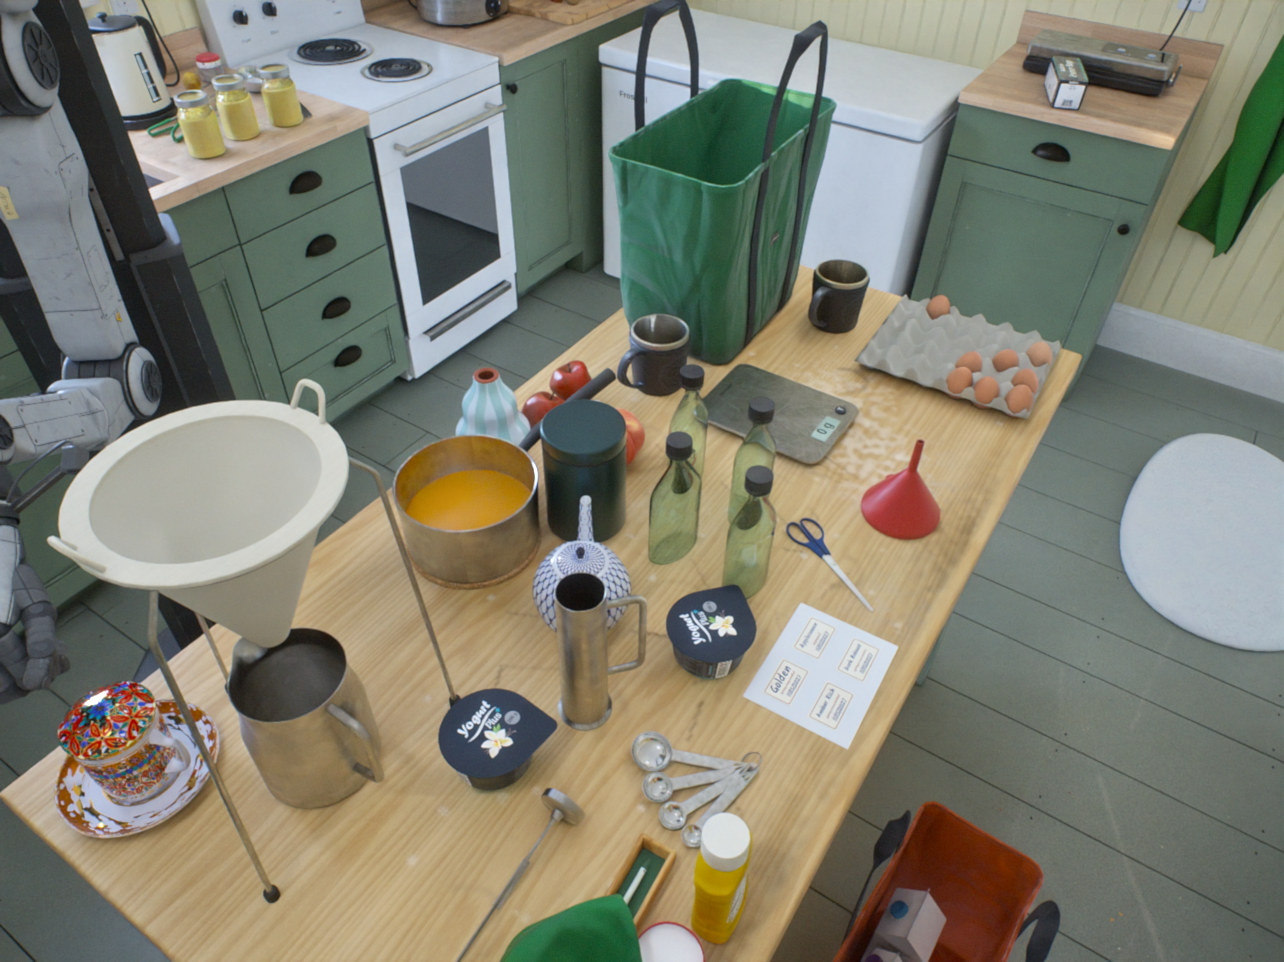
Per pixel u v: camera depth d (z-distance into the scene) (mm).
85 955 1666
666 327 1472
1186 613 2291
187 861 896
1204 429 2874
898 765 1982
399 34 2779
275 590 726
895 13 2990
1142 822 1896
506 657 1084
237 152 2103
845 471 1343
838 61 2817
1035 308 2757
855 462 1358
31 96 971
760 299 1536
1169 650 2227
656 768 977
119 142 1222
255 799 945
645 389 1463
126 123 2169
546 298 3376
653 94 2884
